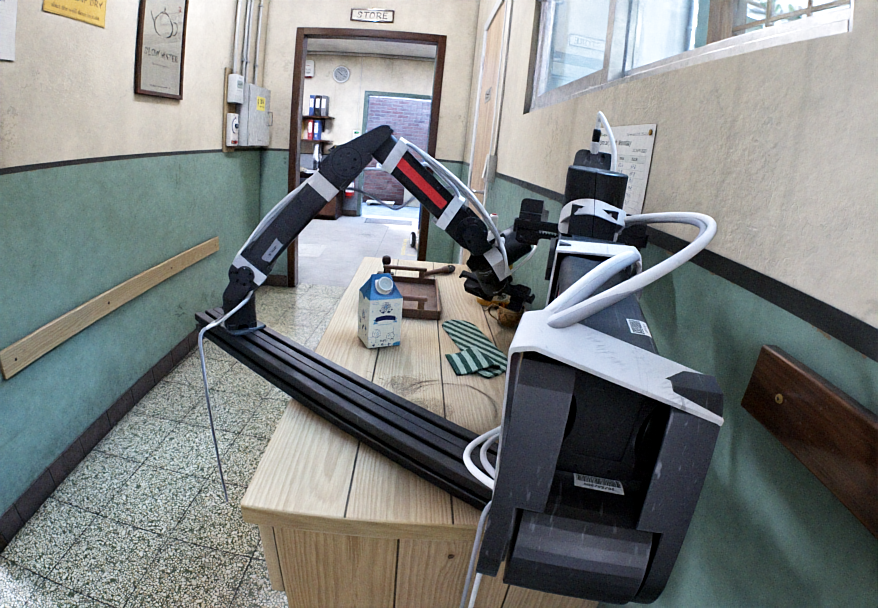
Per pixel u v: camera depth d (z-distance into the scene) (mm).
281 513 442
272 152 3211
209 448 1626
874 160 216
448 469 487
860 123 225
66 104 1170
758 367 313
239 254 711
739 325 362
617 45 731
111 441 1535
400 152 706
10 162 975
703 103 423
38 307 1173
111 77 1379
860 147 227
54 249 1233
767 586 268
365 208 8232
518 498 171
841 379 241
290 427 584
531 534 170
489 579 508
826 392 240
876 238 218
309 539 473
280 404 1998
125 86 1481
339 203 6909
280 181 3292
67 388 1332
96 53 1255
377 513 457
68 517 1130
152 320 1946
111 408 1607
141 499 1297
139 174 1706
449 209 757
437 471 509
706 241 212
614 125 664
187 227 2226
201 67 2078
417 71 6506
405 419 570
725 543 332
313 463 521
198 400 1924
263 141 2958
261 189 3306
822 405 241
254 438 1734
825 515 232
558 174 955
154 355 1977
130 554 1078
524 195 1264
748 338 348
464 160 3200
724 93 385
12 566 885
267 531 473
